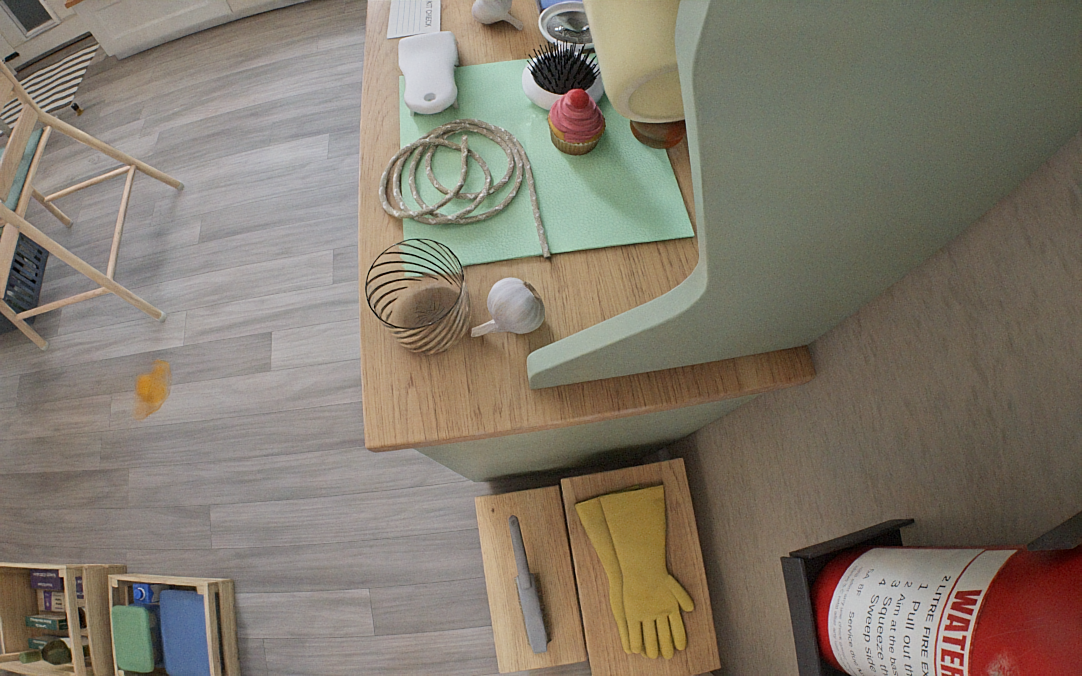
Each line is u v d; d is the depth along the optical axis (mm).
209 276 1505
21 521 1203
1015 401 254
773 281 303
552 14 636
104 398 1360
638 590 774
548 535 1026
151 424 1334
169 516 1240
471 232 526
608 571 798
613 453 999
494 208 527
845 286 332
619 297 503
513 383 473
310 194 1605
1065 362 212
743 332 400
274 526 1241
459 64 622
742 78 140
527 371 467
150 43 1949
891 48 127
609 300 502
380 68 623
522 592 931
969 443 298
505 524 1035
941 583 224
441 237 524
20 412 1337
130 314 1462
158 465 1291
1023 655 143
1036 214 221
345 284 1486
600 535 816
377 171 561
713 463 853
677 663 742
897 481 385
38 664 924
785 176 193
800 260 278
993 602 178
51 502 1234
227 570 1194
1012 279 249
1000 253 256
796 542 577
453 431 458
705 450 887
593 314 497
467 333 491
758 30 122
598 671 741
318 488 1279
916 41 123
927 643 209
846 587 311
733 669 806
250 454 1308
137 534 1216
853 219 236
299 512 1255
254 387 1376
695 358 455
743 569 751
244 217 1581
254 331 1436
